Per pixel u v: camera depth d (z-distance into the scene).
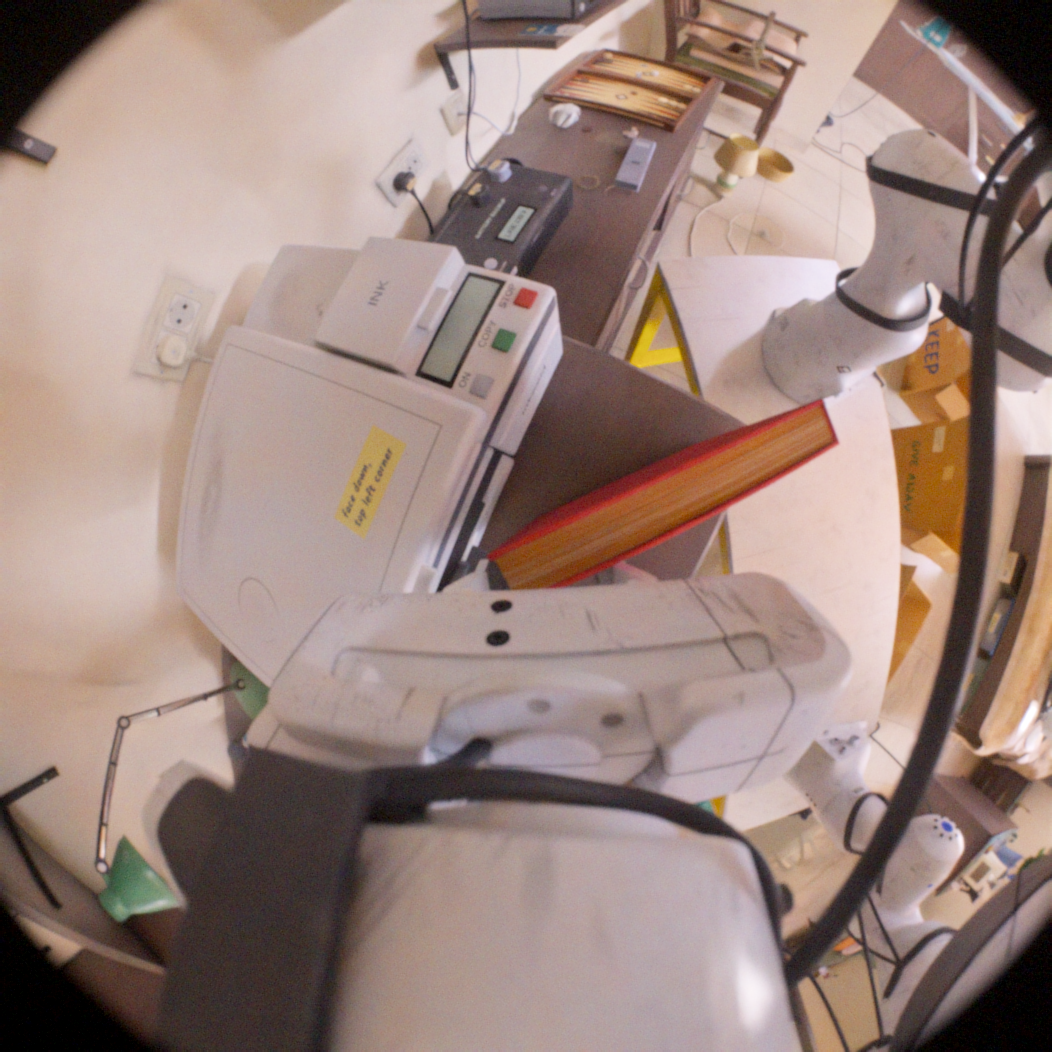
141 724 0.288
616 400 0.337
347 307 0.204
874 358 0.237
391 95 0.235
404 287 0.196
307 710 0.076
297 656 0.097
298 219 0.290
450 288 0.215
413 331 0.205
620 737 0.074
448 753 0.082
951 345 0.556
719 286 0.404
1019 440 0.663
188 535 0.257
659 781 0.072
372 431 0.212
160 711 0.271
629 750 0.076
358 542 0.222
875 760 1.006
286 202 0.255
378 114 0.250
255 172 0.187
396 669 0.096
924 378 0.707
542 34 0.156
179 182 0.118
